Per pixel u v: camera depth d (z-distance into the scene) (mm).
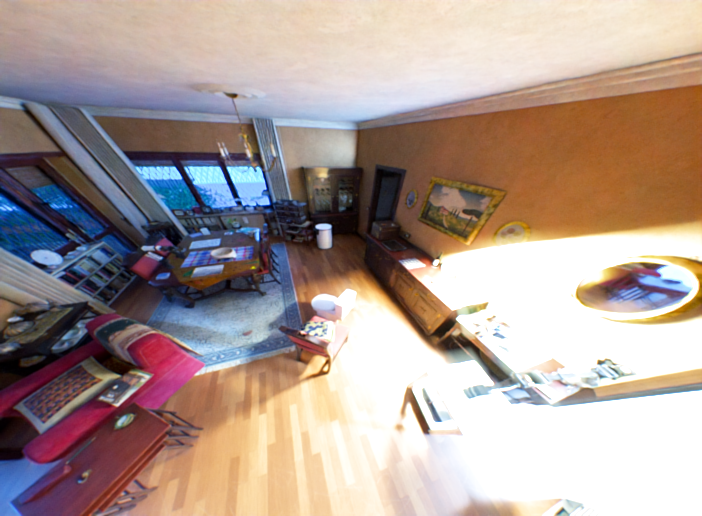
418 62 948
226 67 1087
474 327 1854
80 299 2323
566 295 1438
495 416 1273
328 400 1851
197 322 2599
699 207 904
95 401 1367
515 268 1725
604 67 941
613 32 666
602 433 1688
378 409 1798
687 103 872
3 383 1674
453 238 2286
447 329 2470
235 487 1370
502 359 1579
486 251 1941
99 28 737
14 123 2223
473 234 1996
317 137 3667
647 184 1015
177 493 1340
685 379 1045
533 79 1128
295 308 2866
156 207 3696
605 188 1146
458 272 2280
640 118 987
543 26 645
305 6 585
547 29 660
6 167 2249
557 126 1267
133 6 608
